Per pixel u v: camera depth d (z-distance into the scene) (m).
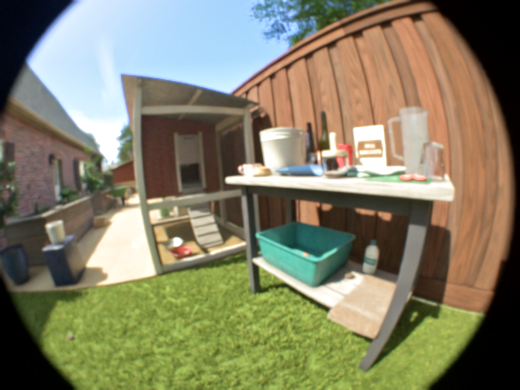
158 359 0.543
